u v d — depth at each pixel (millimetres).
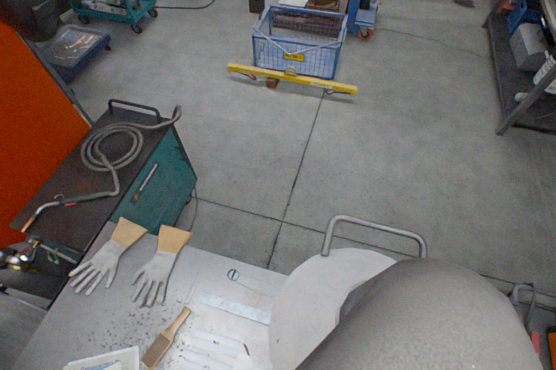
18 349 1719
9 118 1496
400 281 182
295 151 2511
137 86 2973
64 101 1770
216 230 2127
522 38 2847
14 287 1157
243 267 1093
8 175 1558
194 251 1126
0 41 1376
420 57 3204
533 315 1247
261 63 3052
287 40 2707
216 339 962
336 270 445
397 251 2034
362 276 403
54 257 1284
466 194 2274
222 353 941
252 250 2046
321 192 2293
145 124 1641
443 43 3343
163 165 1687
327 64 3038
